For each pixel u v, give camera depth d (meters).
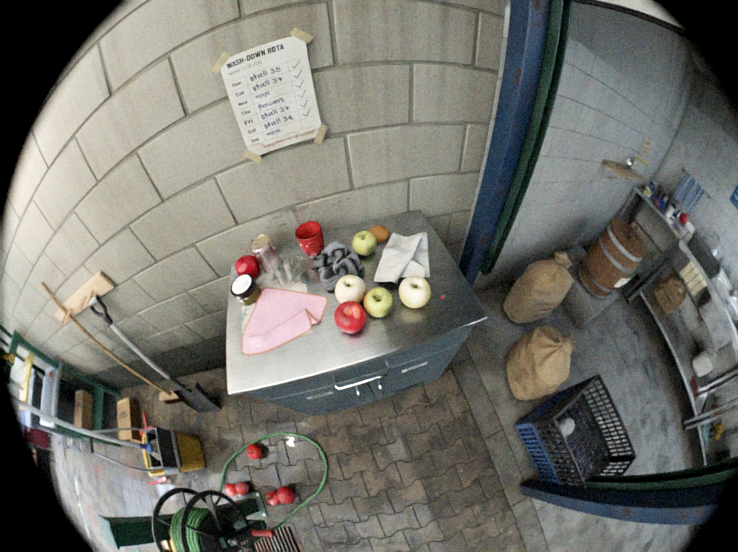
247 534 0.411
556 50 0.290
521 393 1.140
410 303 0.608
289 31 0.284
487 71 0.481
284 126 0.485
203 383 1.305
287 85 0.397
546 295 1.212
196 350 1.125
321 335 0.609
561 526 0.697
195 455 0.934
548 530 0.706
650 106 0.529
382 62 0.424
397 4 0.282
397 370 0.804
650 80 0.370
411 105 0.551
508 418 1.185
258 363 0.562
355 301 0.615
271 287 0.699
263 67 0.334
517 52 0.349
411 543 0.793
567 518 0.720
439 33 0.367
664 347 1.246
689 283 0.799
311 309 0.651
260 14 0.217
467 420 1.205
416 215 0.867
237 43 0.256
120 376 1.008
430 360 0.841
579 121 0.662
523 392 1.128
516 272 1.647
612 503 0.314
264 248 0.652
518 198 0.772
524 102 0.463
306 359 0.572
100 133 0.189
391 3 0.277
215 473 0.954
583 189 1.071
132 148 0.298
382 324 0.624
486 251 1.022
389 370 0.658
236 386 0.523
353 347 0.590
